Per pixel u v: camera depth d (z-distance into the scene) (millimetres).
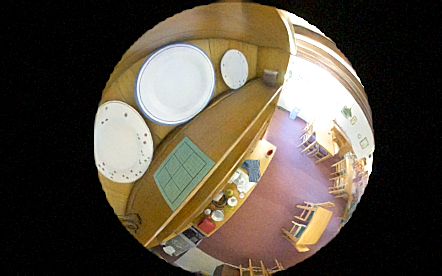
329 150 1025
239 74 334
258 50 300
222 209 665
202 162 178
